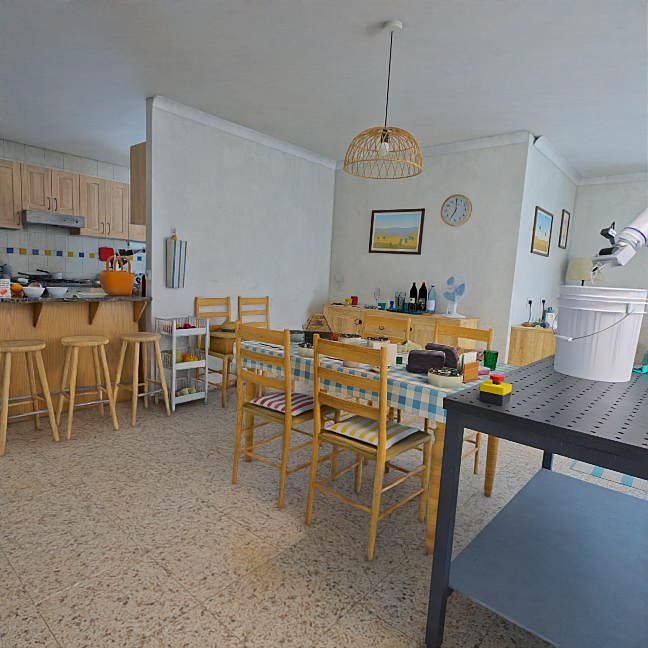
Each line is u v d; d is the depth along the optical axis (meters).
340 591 1.636
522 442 1.157
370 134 2.359
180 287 3.668
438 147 4.226
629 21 2.106
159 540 1.877
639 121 3.347
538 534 1.673
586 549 1.594
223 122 3.845
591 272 1.699
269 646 1.379
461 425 1.270
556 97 3.001
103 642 1.360
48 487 2.260
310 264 5.006
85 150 5.164
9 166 4.665
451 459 1.298
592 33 2.222
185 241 3.613
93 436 2.947
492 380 1.274
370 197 4.830
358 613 1.533
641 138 3.719
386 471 2.637
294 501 2.256
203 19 2.288
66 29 2.463
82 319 3.379
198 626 1.441
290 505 2.215
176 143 3.584
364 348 1.759
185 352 3.896
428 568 1.791
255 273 4.399
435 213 4.336
